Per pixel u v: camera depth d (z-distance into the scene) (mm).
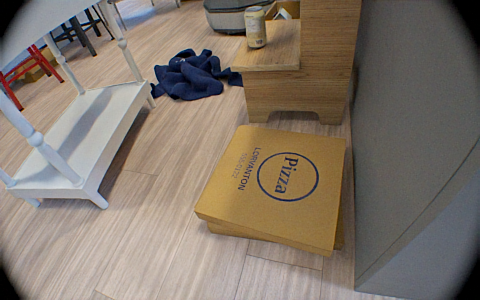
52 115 1234
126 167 831
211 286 516
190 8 2307
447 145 193
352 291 459
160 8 2597
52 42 840
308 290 477
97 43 2081
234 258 552
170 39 1712
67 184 629
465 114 166
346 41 585
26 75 1701
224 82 1127
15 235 692
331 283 478
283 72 699
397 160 323
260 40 724
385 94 408
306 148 640
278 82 729
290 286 489
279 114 892
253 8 690
